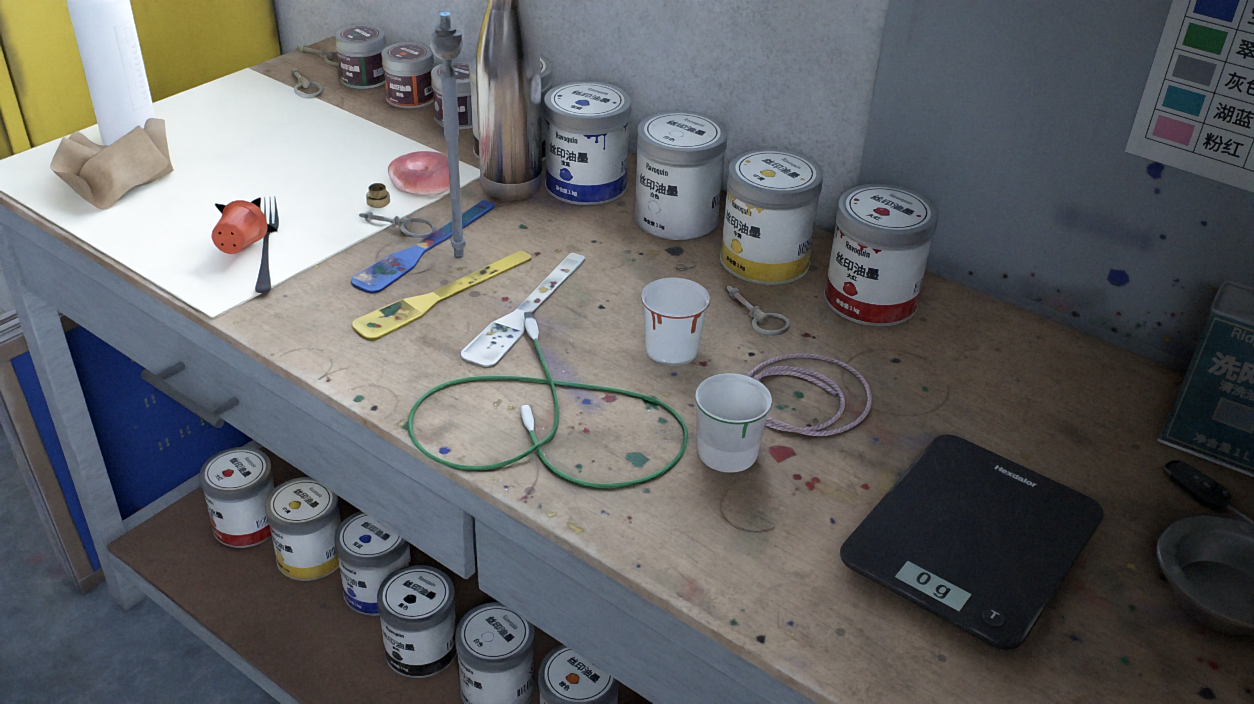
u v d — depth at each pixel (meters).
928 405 1.239
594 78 1.661
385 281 1.374
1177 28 1.148
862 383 1.264
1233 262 1.221
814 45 1.419
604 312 1.349
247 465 1.904
